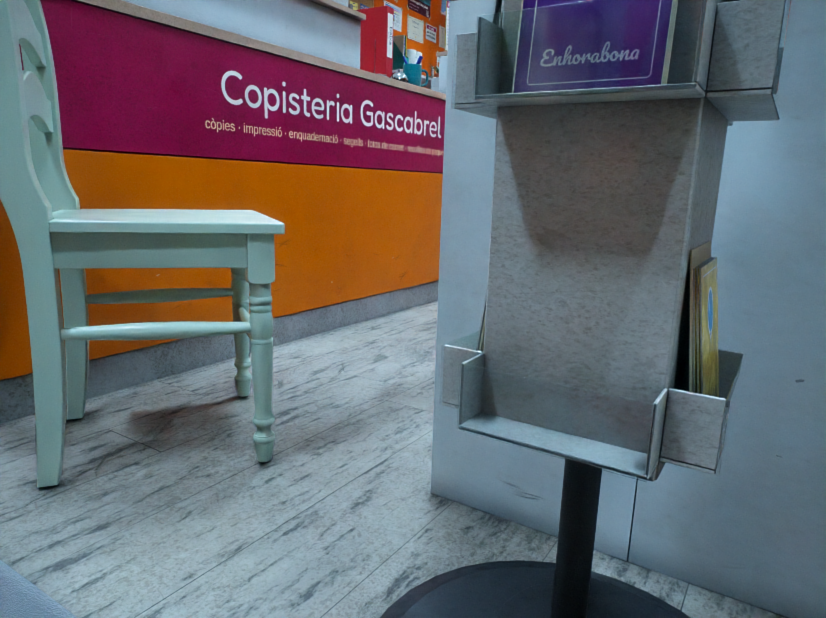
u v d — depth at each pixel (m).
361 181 2.250
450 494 1.052
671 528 0.850
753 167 0.725
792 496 0.760
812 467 0.743
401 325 2.344
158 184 1.544
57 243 0.980
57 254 0.983
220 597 0.791
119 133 1.438
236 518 0.976
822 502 0.743
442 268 0.985
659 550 0.865
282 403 1.485
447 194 0.958
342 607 0.780
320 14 1.976
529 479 0.962
